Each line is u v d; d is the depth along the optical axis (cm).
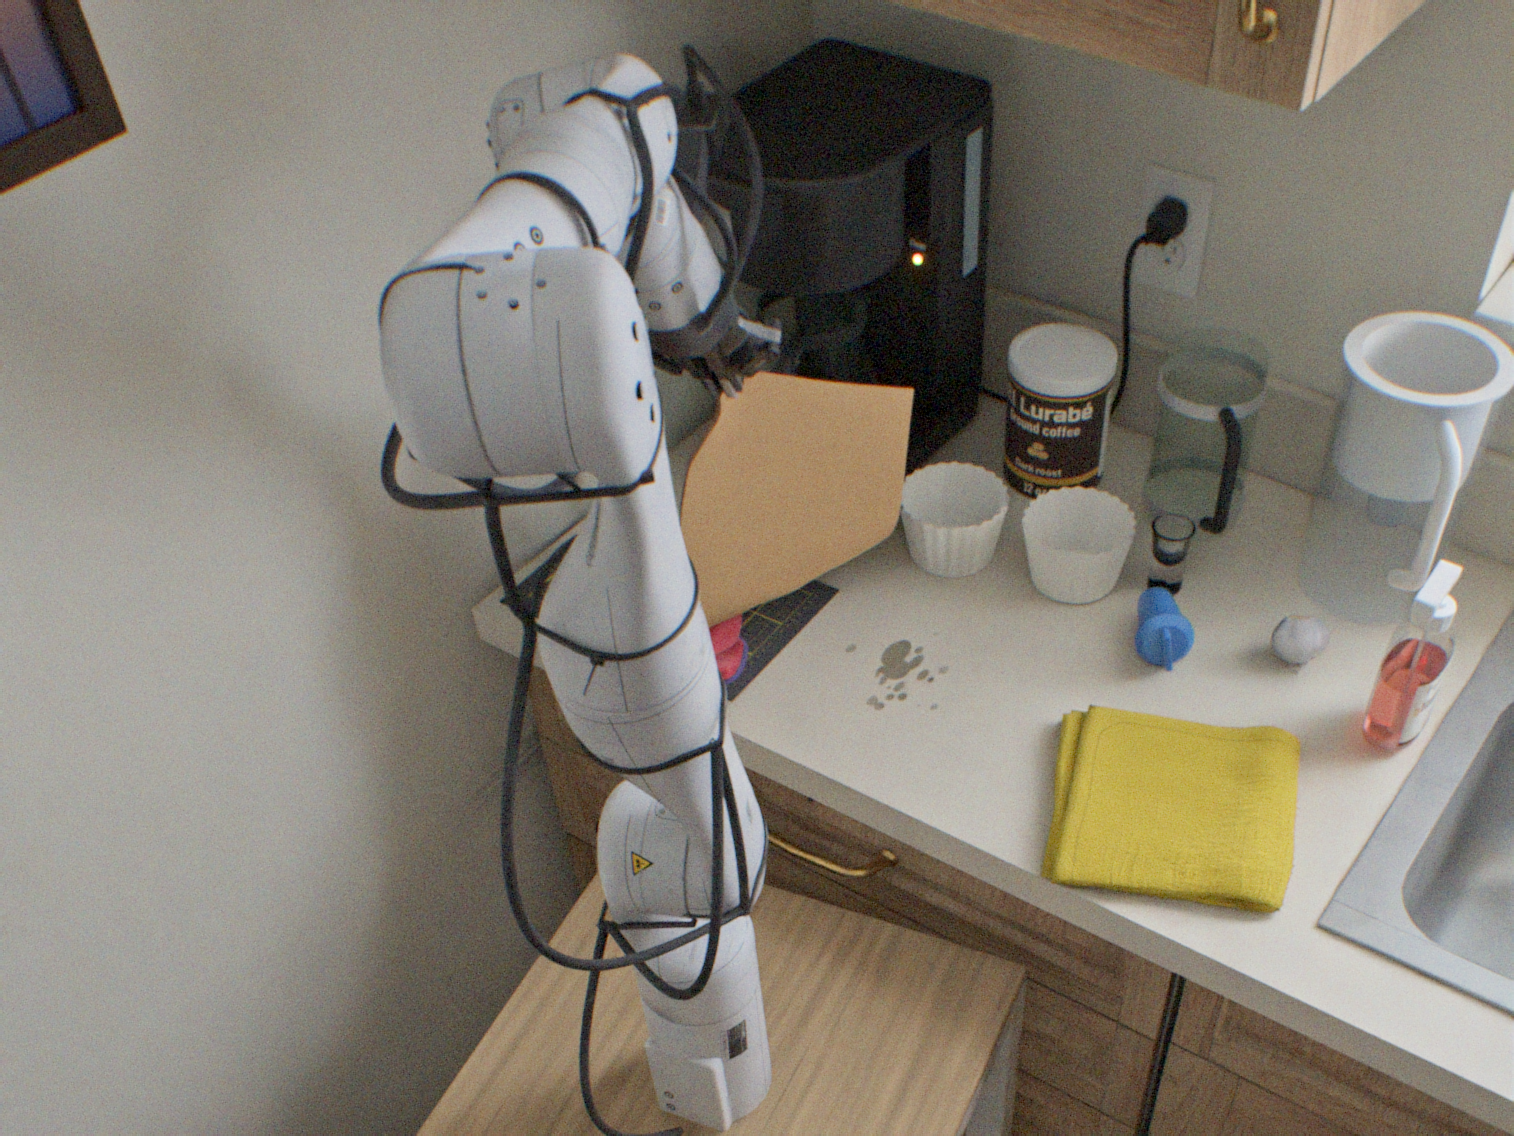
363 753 144.4
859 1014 131.4
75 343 102.7
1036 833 127.9
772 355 112.6
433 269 63.0
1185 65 102.5
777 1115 125.3
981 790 130.9
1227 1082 136.9
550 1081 127.3
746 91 136.0
